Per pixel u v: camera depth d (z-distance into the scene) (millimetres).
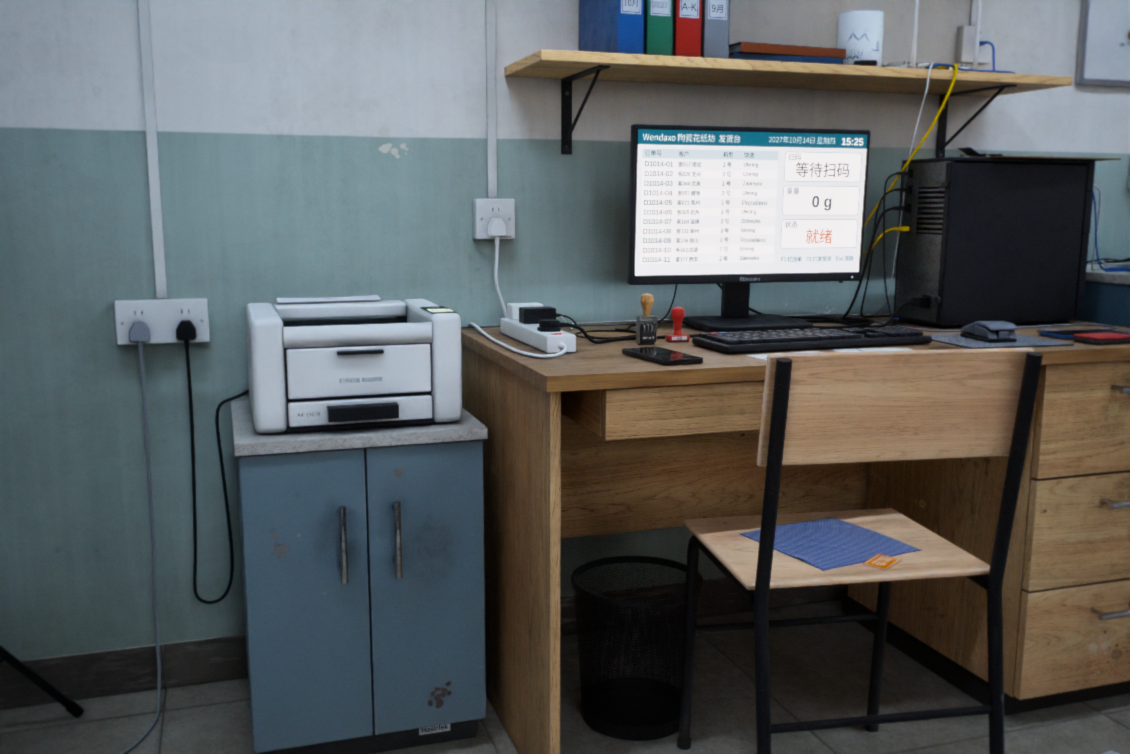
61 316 2036
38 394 2046
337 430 1826
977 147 2633
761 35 2401
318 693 1845
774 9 2401
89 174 2011
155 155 2033
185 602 2199
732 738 2008
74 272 2031
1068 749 1970
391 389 1828
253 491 1752
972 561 1667
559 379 1609
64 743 1983
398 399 1832
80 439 2083
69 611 2129
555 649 1715
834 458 1523
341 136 2146
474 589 1906
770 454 1471
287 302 2028
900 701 2160
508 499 1920
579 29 2242
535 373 1658
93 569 2130
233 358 2150
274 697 1821
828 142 2207
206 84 2050
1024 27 2620
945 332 2176
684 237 2157
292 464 1765
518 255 2304
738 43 2149
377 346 1810
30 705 2130
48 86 1965
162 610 2187
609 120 2320
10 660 1961
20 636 2107
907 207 2296
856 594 2545
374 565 1839
